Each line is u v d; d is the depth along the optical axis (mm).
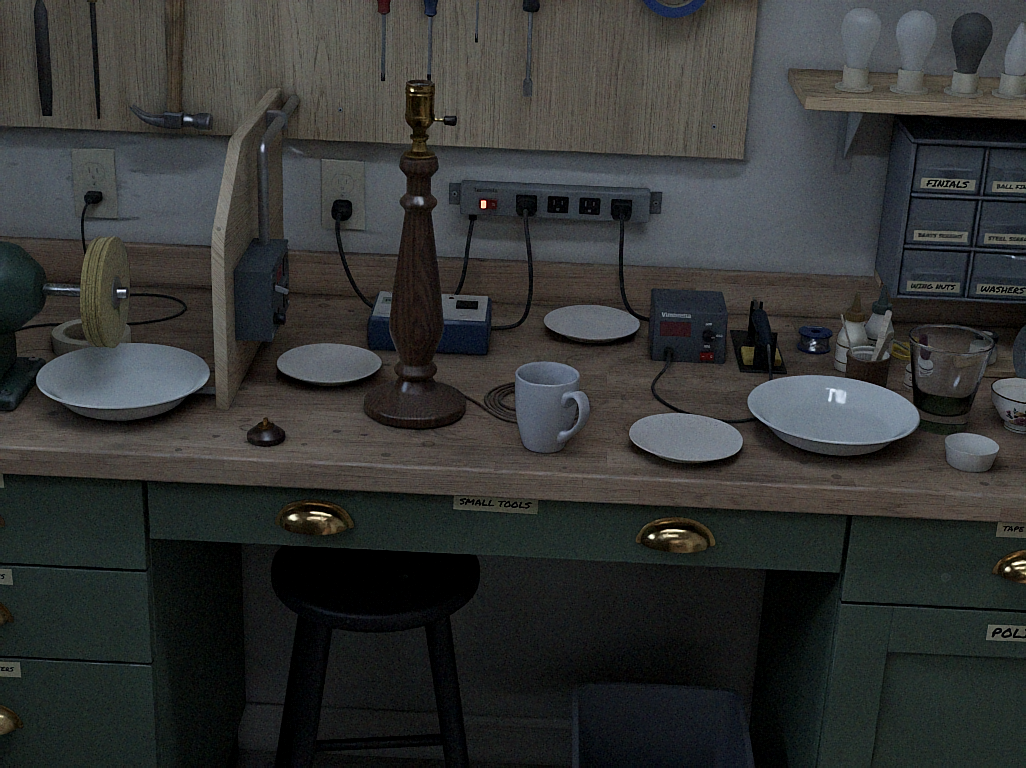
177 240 2671
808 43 2516
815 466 2136
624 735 2652
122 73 2536
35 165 2630
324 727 3005
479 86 2526
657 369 2429
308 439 2153
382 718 2994
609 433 2208
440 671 2390
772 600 2773
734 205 2617
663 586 2885
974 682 2224
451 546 2162
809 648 2386
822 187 2601
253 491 2140
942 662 2213
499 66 2513
